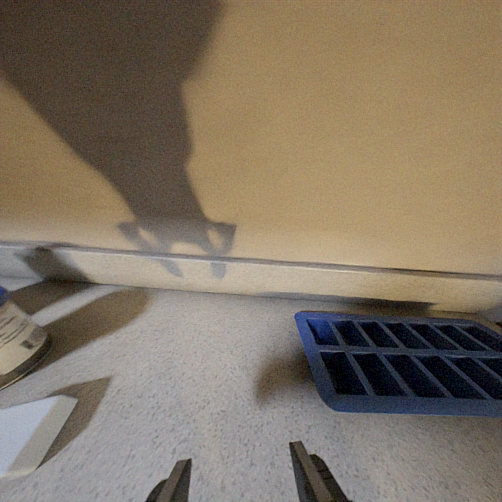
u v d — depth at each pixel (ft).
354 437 0.385
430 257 0.709
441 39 0.345
